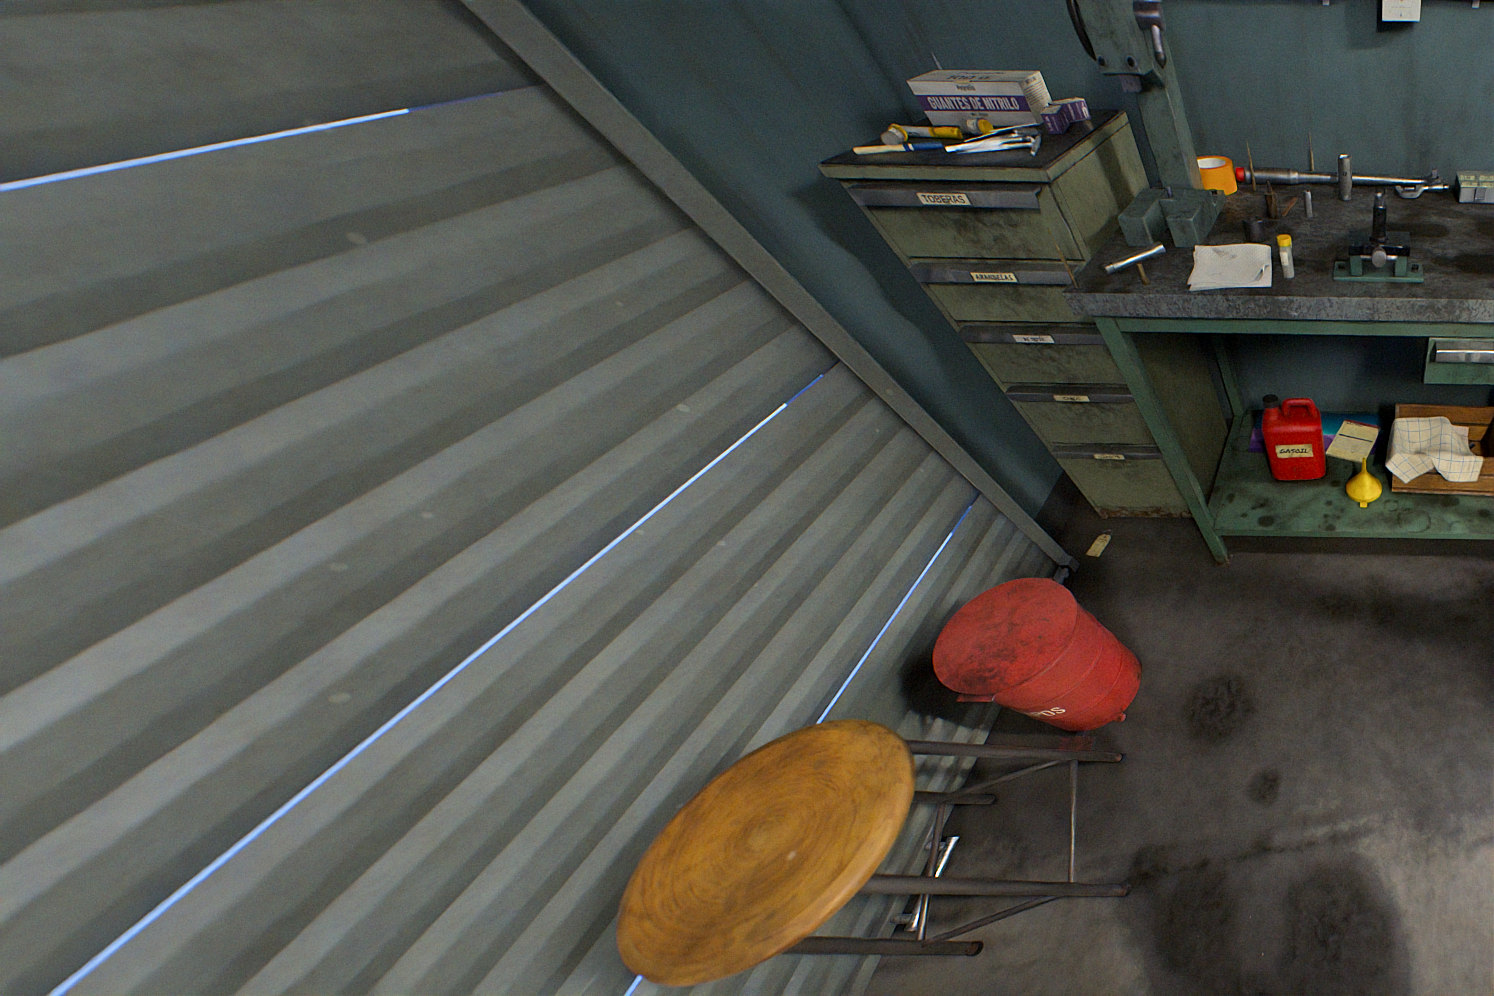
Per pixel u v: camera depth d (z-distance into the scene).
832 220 0.915
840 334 0.863
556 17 0.604
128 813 0.382
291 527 0.439
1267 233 0.933
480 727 0.528
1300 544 1.596
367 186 0.468
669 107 0.702
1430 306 0.788
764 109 0.811
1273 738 1.215
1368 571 1.532
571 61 0.570
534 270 0.562
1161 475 1.457
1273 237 0.922
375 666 0.475
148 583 0.387
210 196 0.405
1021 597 0.980
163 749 0.394
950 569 1.109
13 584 0.348
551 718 0.575
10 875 0.350
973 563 1.177
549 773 0.573
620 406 0.628
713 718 0.719
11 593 0.347
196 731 0.405
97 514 0.372
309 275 0.445
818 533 0.851
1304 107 1.043
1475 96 1.025
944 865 1.024
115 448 0.376
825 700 0.866
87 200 0.367
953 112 0.923
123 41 0.380
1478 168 1.132
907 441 1.010
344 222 0.458
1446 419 1.422
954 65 0.993
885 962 0.946
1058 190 0.832
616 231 0.622
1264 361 1.583
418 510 0.496
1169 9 0.924
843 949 0.684
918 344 1.092
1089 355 1.107
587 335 0.601
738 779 0.586
